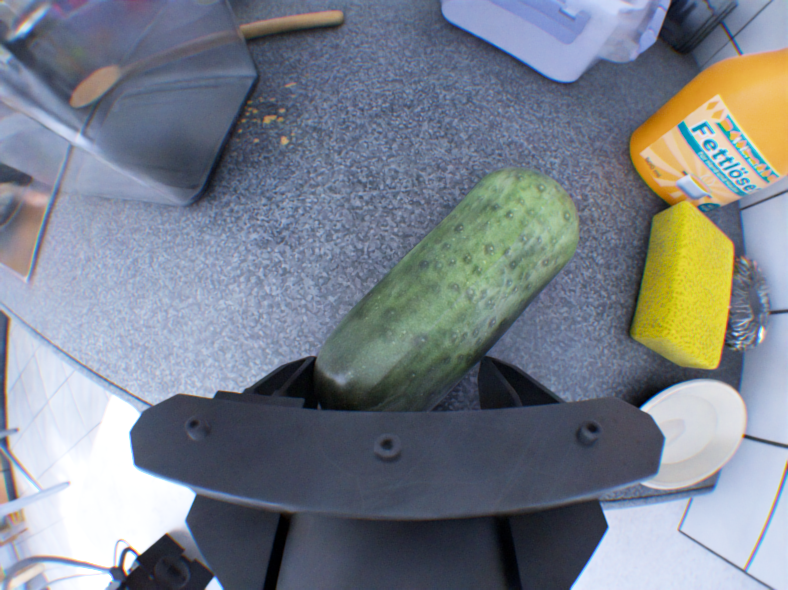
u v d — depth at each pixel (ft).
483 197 0.370
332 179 0.518
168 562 0.640
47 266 0.484
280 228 0.506
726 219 0.542
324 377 0.335
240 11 0.586
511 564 0.173
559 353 0.490
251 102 0.539
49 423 2.916
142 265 0.492
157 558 0.642
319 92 0.543
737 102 0.240
